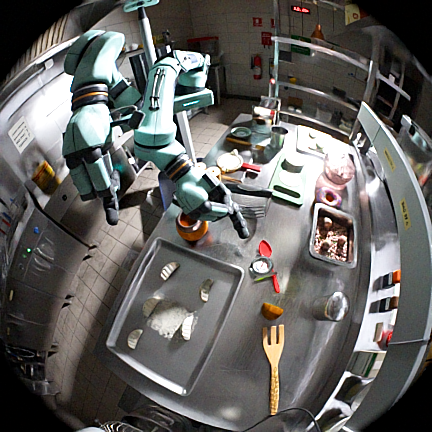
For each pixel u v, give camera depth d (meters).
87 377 0.706
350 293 0.362
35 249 0.711
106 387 0.693
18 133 0.515
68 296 1.173
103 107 0.153
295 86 1.211
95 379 0.719
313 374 0.258
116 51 0.125
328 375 0.242
